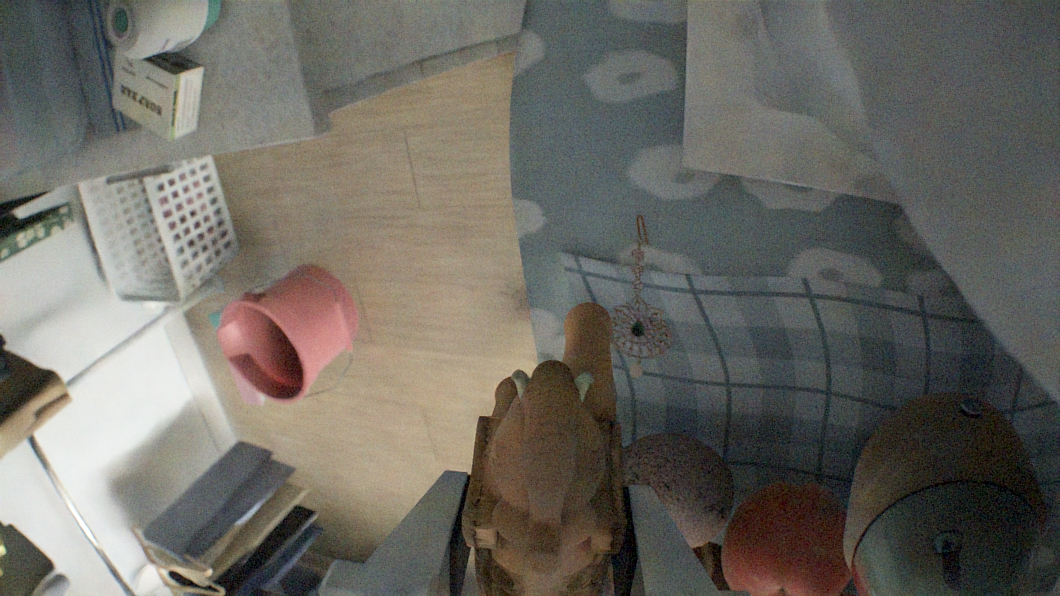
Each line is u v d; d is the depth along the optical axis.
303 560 2.361
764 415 0.361
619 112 0.312
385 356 1.758
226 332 1.633
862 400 0.329
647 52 0.291
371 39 0.531
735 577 0.338
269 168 1.603
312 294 1.599
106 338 1.803
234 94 0.479
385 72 0.560
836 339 0.321
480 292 1.525
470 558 2.076
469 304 1.555
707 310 0.344
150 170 0.718
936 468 0.247
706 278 0.336
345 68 0.505
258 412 2.169
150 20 0.378
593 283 0.365
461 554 0.158
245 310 1.625
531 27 0.307
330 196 1.566
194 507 1.822
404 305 1.640
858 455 0.347
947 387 0.304
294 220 1.654
